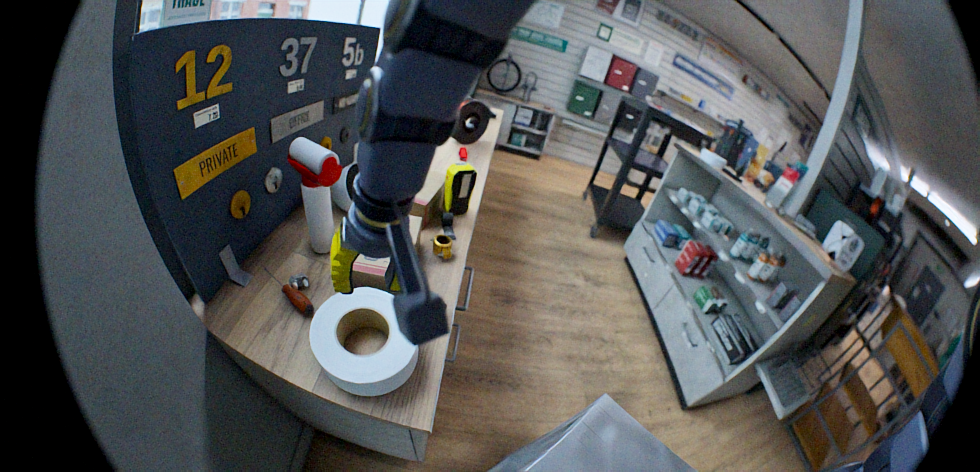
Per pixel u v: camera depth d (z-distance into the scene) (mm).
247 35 227
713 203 1608
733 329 851
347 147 704
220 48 185
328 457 471
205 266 241
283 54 330
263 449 269
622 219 2016
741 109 3008
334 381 256
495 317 1204
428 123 138
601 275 1675
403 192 163
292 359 264
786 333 576
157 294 122
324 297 375
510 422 788
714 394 793
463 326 1114
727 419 829
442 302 133
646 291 1461
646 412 887
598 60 2759
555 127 3324
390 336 316
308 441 468
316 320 289
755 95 2866
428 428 264
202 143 211
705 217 1235
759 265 820
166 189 154
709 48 2632
